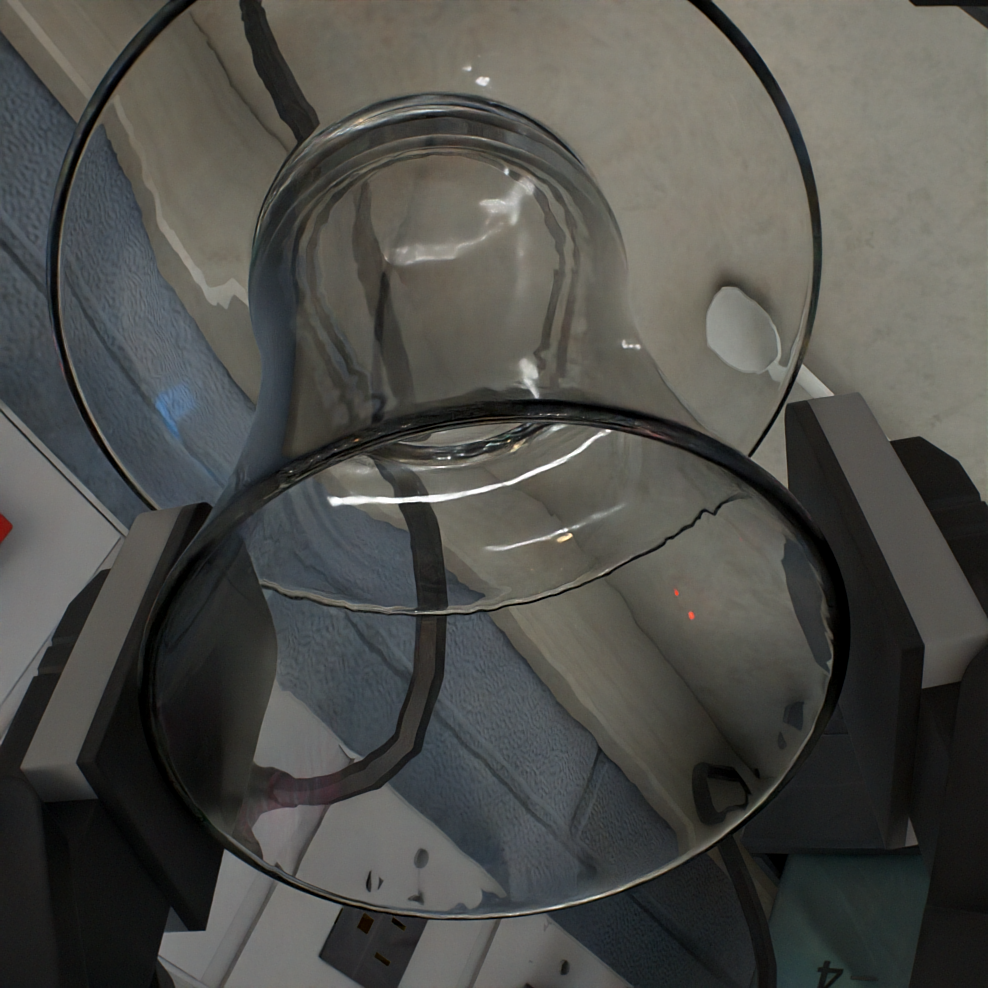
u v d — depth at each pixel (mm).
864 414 90
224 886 272
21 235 300
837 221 310
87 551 259
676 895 515
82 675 81
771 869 429
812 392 351
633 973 479
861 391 354
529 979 358
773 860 428
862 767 84
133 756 78
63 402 305
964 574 76
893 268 314
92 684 80
